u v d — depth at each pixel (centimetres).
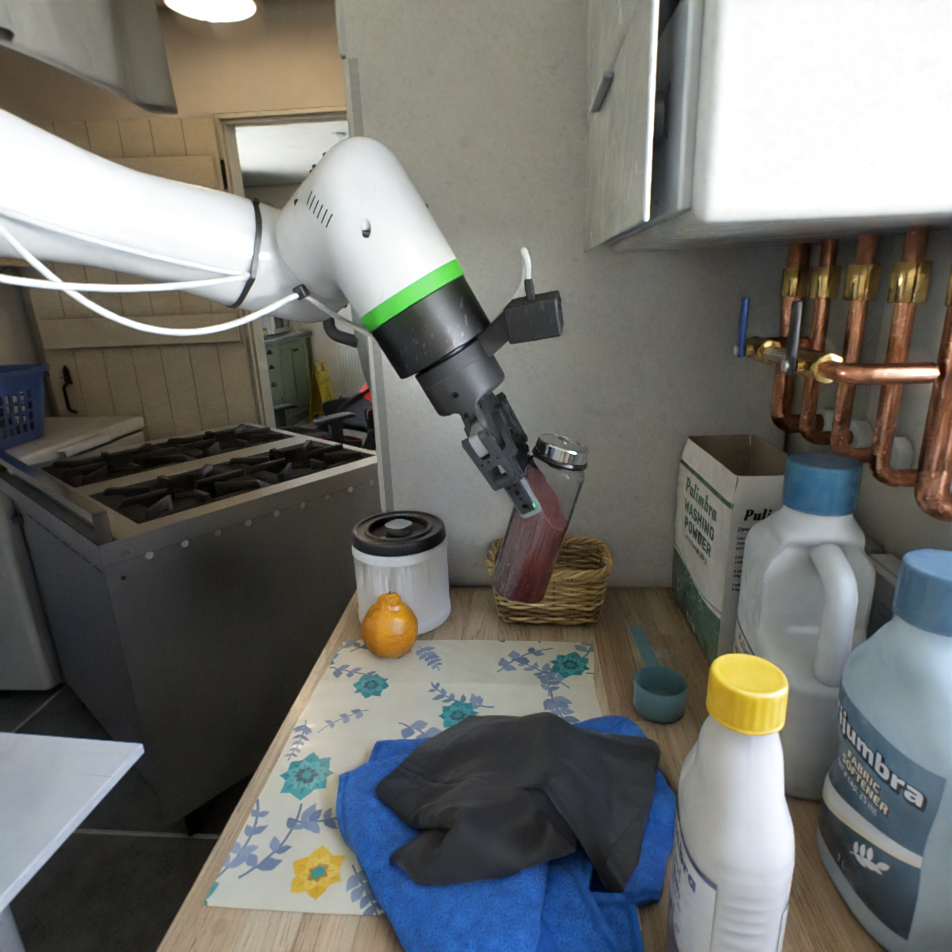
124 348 263.3
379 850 47.5
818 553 50.4
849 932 42.3
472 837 42.1
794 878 46.2
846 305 67.9
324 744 61.5
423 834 47.7
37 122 236.8
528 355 82.1
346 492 173.0
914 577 36.9
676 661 72.8
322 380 630.1
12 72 244.6
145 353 264.5
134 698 149.3
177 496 168.3
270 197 633.4
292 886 47.0
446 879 42.1
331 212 49.3
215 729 154.4
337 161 48.4
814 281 60.1
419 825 47.9
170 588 139.5
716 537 68.8
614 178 46.6
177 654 143.4
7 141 44.5
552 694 67.6
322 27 231.4
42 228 47.3
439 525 82.6
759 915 31.8
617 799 49.7
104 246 48.0
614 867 45.7
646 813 48.9
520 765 51.0
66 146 48.1
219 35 234.9
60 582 172.8
